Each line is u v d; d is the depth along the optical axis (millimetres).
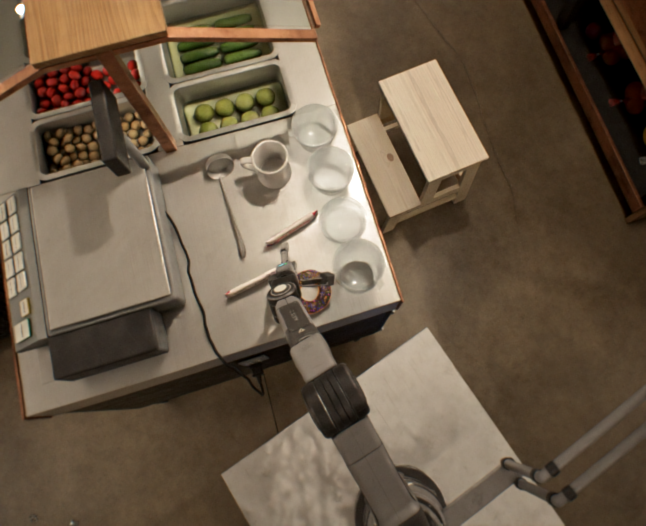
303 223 1467
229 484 1351
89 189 1400
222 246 1478
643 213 2276
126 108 1629
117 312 1320
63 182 1405
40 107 1625
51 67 1105
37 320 1314
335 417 840
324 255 1473
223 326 1415
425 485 1275
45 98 1647
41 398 1357
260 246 1479
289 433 1388
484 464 1370
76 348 1294
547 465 967
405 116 1998
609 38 2431
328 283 1199
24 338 1319
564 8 2445
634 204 2281
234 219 1475
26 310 1326
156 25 1105
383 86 2034
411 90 2030
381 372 1435
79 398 1358
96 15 1111
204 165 1549
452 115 2001
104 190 1399
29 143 1564
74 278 1331
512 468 1106
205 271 1457
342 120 1591
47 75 1680
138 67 1637
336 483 1354
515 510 1339
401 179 2194
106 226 1371
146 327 1310
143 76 1628
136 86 1257
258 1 1742
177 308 1427
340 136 1580
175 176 1538
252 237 1486
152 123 1397
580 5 2379
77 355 1289
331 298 1438
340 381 855
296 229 1473
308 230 1494
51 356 1288
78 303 1313
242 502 1339
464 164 1943
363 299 1438
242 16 1769
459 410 1408
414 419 1401
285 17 1700
